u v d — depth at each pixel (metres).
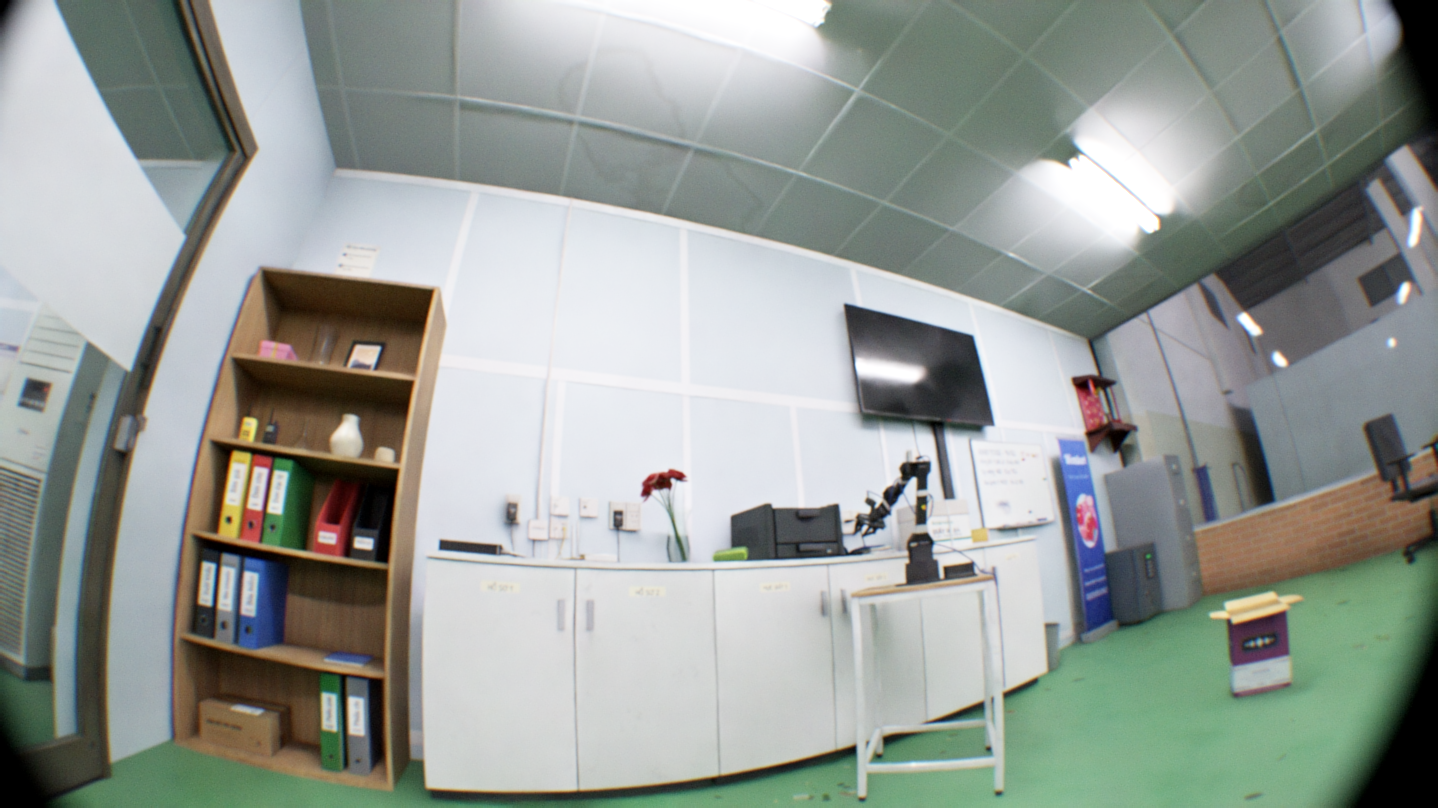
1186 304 7.297
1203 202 2.380
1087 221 2.759
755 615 1.731
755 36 1.809
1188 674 1.409
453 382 2.100
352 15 1.473
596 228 2.689
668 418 2.410
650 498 2.227
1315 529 1.947
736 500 2.369
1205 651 1.583
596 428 2.264
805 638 1.757
